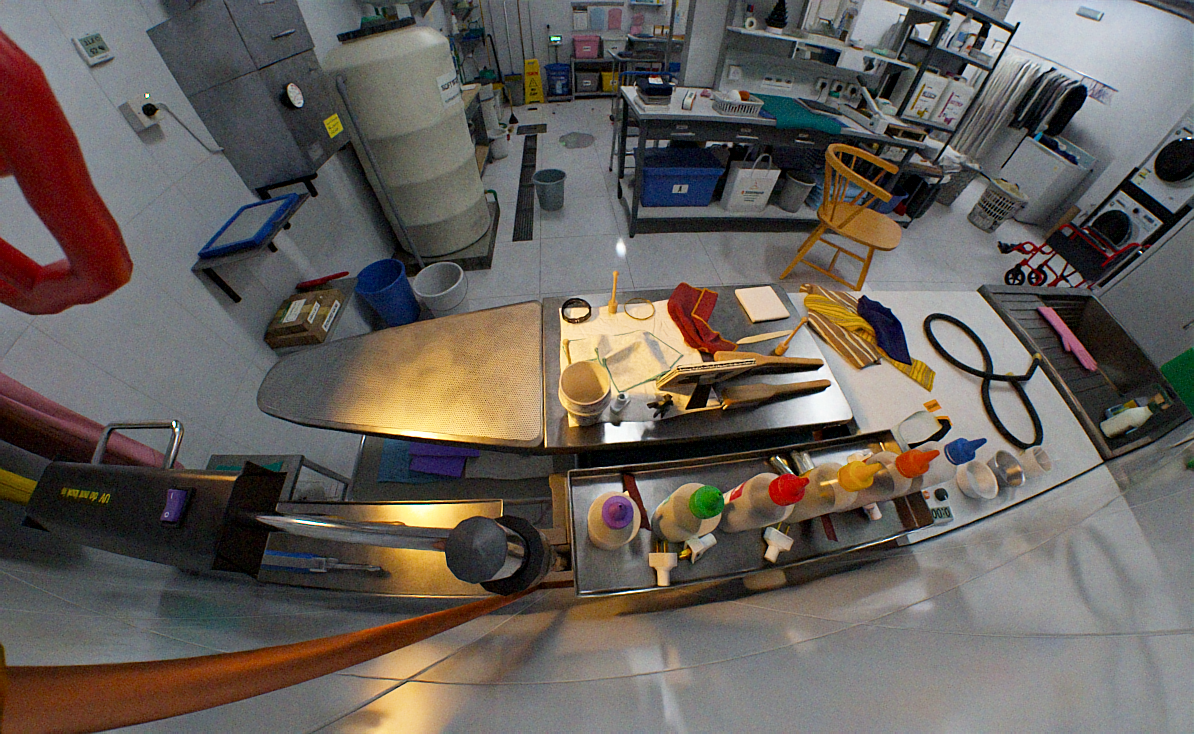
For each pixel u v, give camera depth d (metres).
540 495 0.867
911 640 0.118
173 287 0.746
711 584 0.598
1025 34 2.452
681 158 2.103
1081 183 2.389
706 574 0.382
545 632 0.308
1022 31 2.472
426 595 0.418
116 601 0.200
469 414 0.570
